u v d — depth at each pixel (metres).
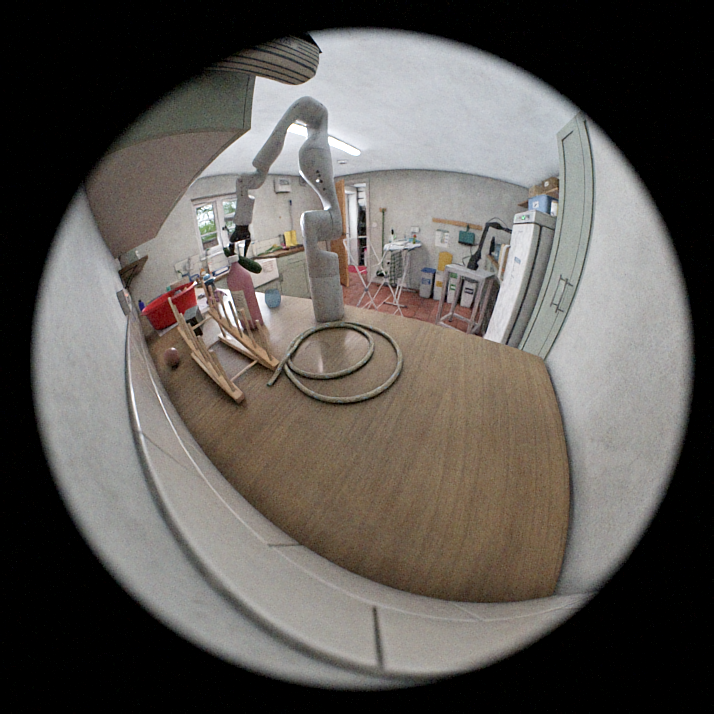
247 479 0.229
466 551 0.144
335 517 0.199
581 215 0.287
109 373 0.076
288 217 2.536
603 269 0.165
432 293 3.259
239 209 0.465
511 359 0.434
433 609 0.065
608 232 0.113
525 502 0.174
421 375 0.402
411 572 0.135
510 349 0.468
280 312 0.665
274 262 2.077
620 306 0.128
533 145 0.446
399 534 0.178
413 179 2.193
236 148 0.804
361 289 3.389
